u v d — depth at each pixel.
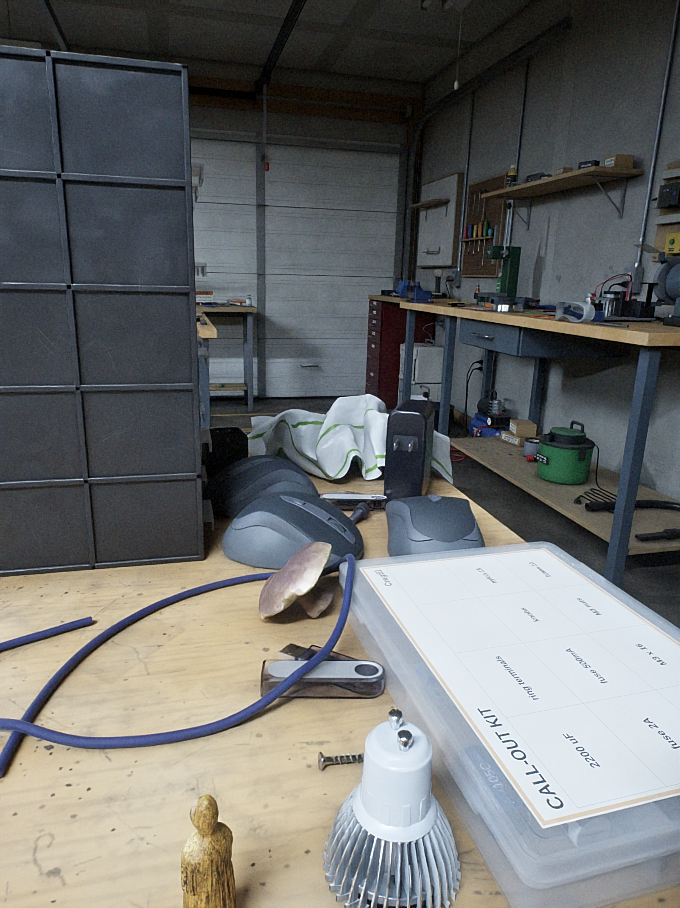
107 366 0.393
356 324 5.455
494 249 3.474
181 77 0.358
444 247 4.742
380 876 0.198
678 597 2.181
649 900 0.207
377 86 5.026
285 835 0.227
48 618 0.364
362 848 0.203
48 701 0.294
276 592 0.350
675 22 2.567
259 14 3.850
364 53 4.472
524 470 2.990
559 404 3.486
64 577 0.413
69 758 0.260
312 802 0.242
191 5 3.747
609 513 2.459
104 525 0.421
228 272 5.080
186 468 0.423
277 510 0.434
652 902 0.206
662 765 0.224
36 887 0.206
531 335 2.645
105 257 0.376
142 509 0.424
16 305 0.371
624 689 0.266
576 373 3.326
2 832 0.225
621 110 2.915
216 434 0.610
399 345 5.073
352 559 0.368
